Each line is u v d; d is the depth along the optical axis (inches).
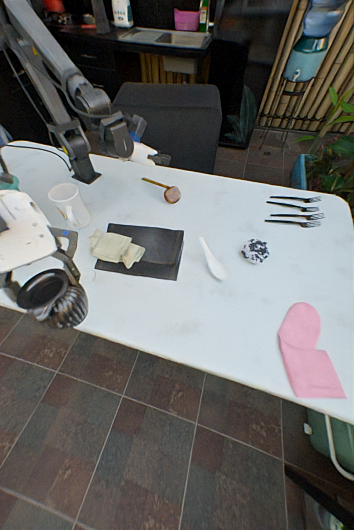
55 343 46.33
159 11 82.73
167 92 55.57
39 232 11.79
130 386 41.64
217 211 28.33
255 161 87.33
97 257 23.55
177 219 27.48
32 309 11.80
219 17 64.10
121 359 44.43
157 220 27.38
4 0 18.42
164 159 26.77
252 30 64.18
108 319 19.91
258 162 86.90
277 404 40.04
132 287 21.84
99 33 76.70
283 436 37.55
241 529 32.20
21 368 43.67
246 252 23.16
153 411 39.37
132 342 18.75
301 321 19.60
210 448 36.56
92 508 33.26
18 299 12.47
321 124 96.29
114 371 43.15
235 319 19.89
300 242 25.24
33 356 44.89
